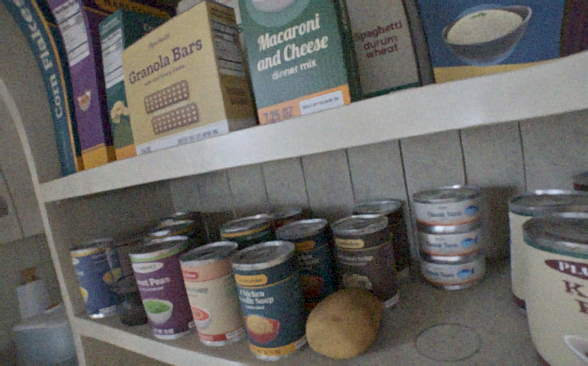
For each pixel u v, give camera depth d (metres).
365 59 0.374
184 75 0.314
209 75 0.298
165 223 0.607
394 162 0.477
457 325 0.299
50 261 1.089
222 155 0.274
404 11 0.344
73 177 0.395
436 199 0.385
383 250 0.353
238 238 0.412
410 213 0.484
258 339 0.307
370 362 0.276
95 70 0.410
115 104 0.404
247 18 0.278
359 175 0.504
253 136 0.257
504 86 0.174
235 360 0.314
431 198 0.394
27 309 0.923
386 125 0.209
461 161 0.435
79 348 0.484
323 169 0.530
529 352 0.244
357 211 0.448
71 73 0.434
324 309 0.288
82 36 0.410
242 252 0.349
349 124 0.220
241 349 0.334
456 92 0.187
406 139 0.464
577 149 0.368
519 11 0.274
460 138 0.443
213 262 0.342
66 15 0.417
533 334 0.224
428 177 0.459
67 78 0.447
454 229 0.362
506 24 0.280
